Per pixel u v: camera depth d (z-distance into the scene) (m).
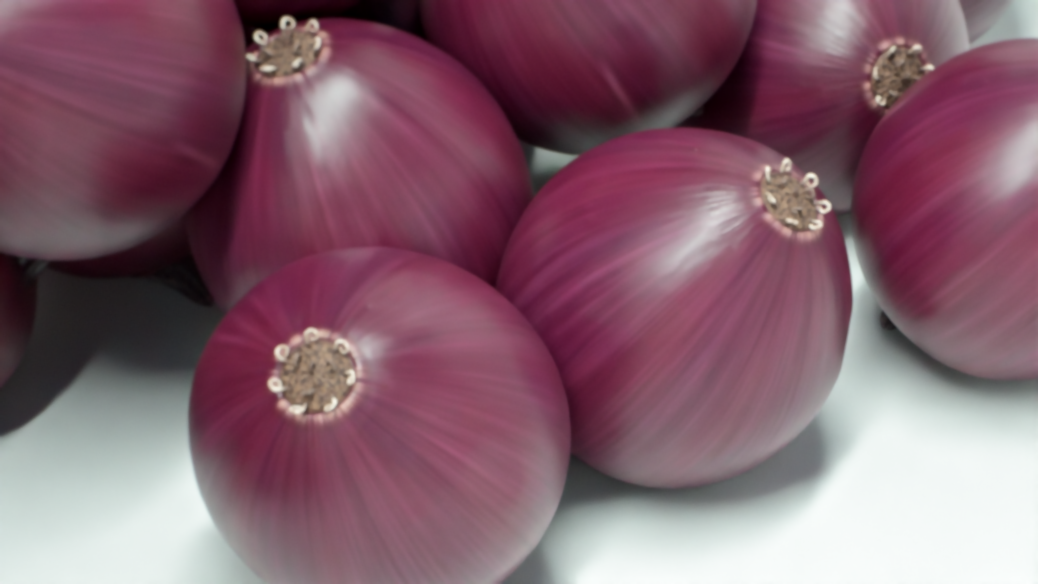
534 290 0.522
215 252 0.535
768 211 0.511
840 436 0.575
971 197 0.542
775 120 0.592
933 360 0.597
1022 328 0.553
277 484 0.474
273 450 0.472
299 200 0.521
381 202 0.522
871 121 0.589
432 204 0.526
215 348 0.489
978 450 0.572
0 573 0.532
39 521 0.545
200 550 0.540
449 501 0.479
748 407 0.520
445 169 0.527
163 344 0.593
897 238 0.554
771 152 0.525
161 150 0.490
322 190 0.520
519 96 0.555
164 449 0.564
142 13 0.480
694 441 0.523
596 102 0.553
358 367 0.469
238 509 0.484
